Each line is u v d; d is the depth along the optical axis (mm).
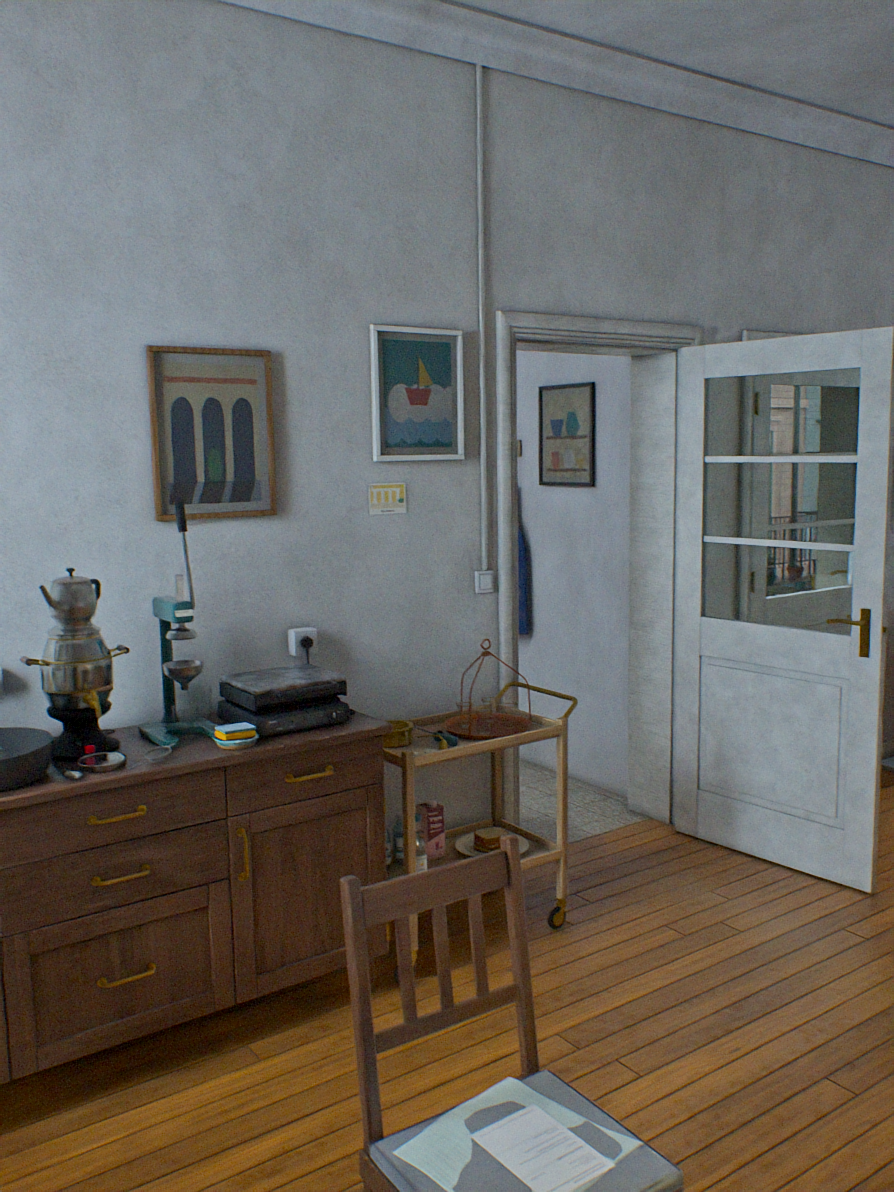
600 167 4014
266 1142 2575
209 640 3282
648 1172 1752
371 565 3599
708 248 4402
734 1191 2382
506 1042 2992
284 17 3216
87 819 2644
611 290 4110
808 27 3690
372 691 3653
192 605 2946
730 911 3811
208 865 2853
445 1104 2714
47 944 2620
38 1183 2443
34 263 2874
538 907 3868
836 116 4643
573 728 5339
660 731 4683
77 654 2779
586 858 4320
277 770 2946
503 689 3919
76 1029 2692
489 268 3760
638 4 3476
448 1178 1742
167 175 3061
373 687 3654
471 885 1995
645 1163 1773
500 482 3866
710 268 4421
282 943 3020
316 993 3279
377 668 3655
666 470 4513
